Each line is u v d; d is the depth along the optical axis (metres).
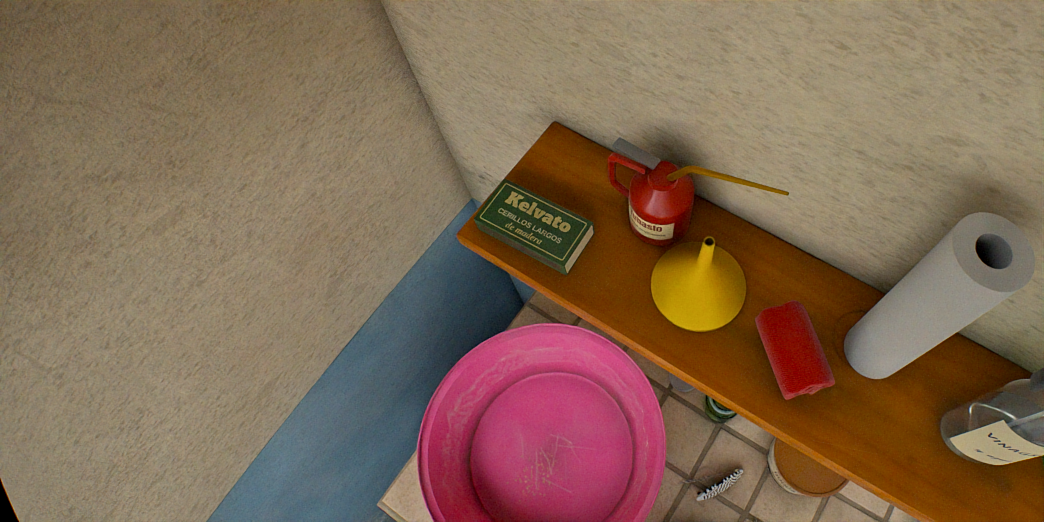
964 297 0.408
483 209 0.665
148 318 0.663
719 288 0.607
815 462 0.941
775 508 1.011
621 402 1.075
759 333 0.596
